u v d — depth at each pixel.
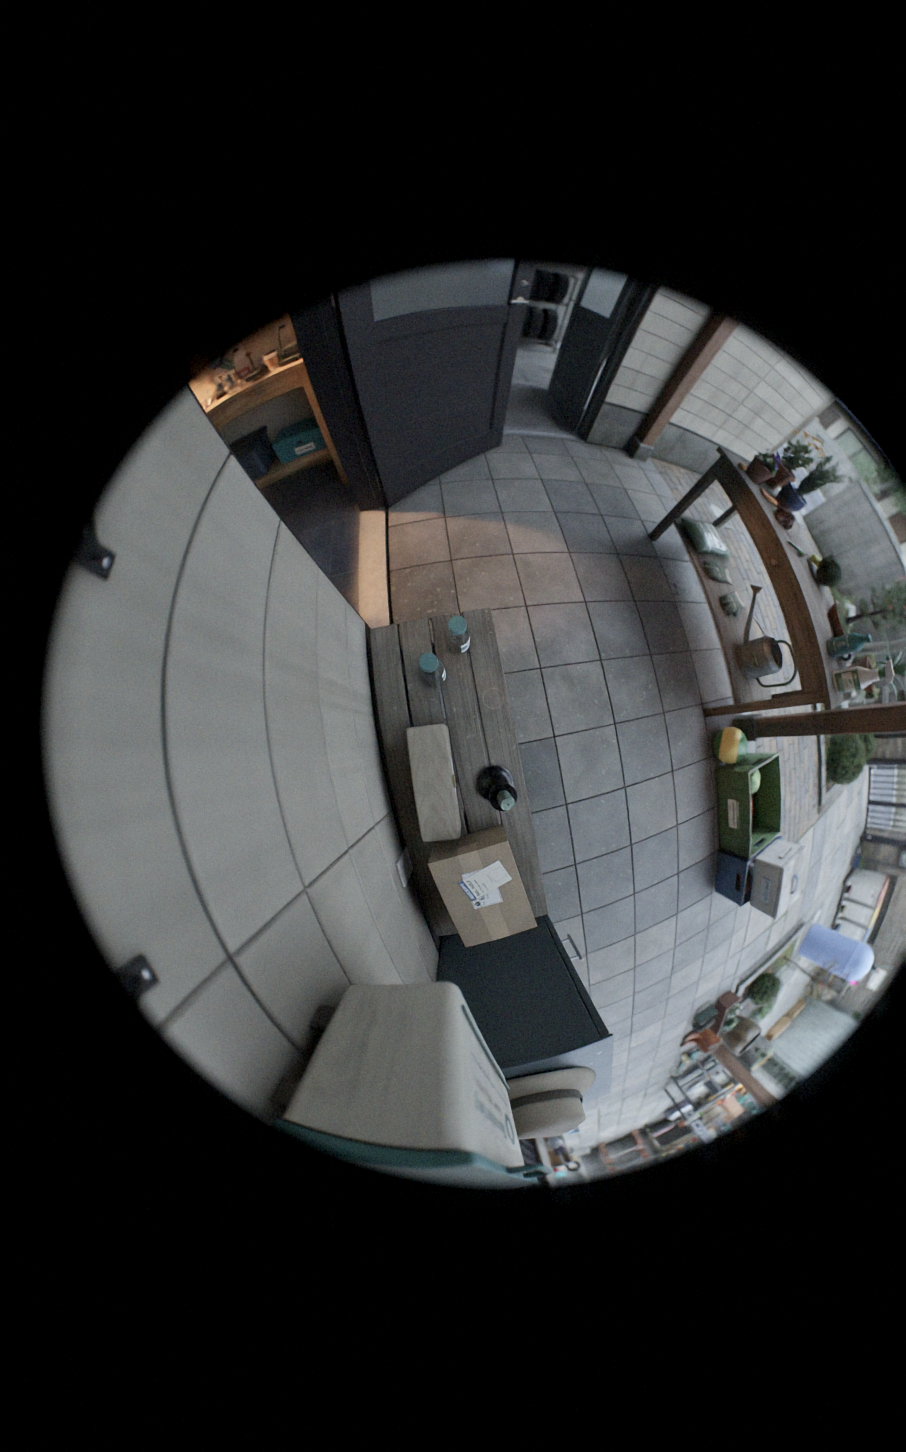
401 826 0.685
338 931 0.287
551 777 1.172
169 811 0.108
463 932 0.561
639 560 1.311
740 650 1.061
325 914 0.276
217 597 0.177
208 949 0.092
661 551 1.342
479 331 0.407
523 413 1.317
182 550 0.115
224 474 0.133
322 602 0.450
